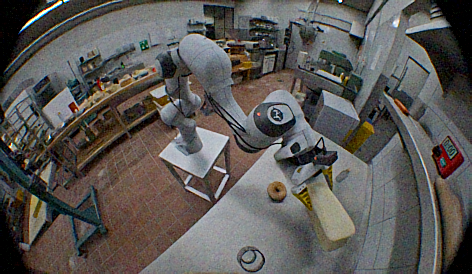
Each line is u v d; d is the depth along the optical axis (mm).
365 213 390
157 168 1563
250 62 3000
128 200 1219
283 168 604
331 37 2997
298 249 362
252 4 3773
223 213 464
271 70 4004
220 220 446
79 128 2039
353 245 325
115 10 1427
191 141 821
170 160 845
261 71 3547
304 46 3929
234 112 383
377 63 848
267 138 280
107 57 2132
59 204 390
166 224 1112
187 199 1324
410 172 220
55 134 678
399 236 145
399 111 215
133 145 1819
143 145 1824
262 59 3307
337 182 541
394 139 398
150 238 981
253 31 3070
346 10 1918
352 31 1948
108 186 1289
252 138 310
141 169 1533
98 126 1562
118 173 1450
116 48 2272
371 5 974
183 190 1391
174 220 1153
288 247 371
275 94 319
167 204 1261
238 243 389
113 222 990
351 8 1742
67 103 1168
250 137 306
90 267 490
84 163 1248
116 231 932
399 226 168
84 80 1929
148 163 1605
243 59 2858
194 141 837
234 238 401
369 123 1446
